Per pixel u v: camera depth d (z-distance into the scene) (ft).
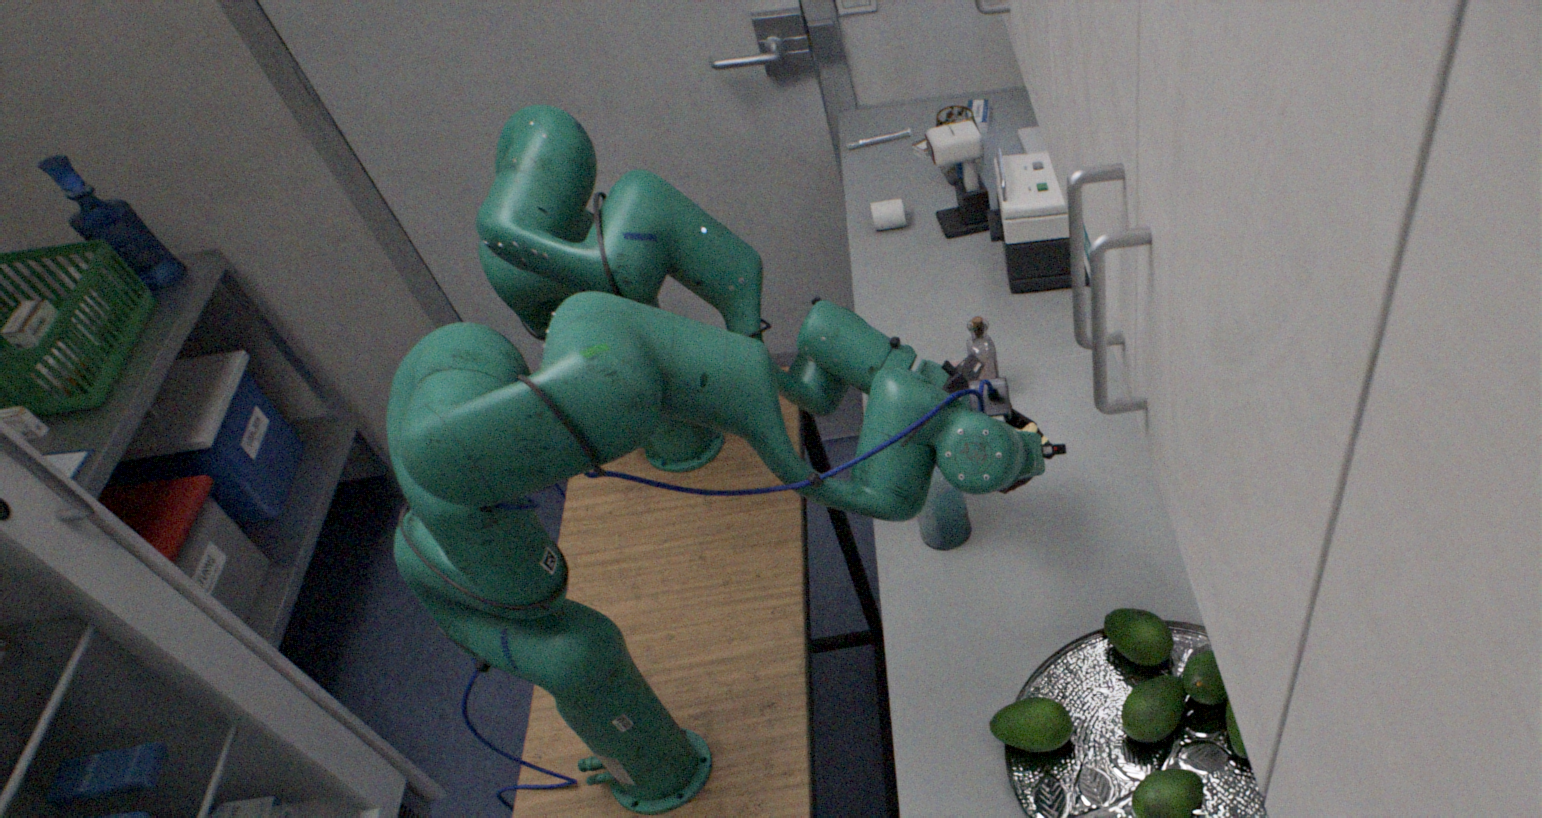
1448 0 0.785
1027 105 7.075
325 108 6.501
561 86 6.664
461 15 6.245
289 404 8.199
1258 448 1.504
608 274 3.414
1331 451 1.206
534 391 2.315
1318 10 1.026
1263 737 1.781
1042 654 4.241
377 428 8.529
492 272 3.995
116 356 6.111
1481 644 0.915
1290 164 1.176
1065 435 5.042
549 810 3.979
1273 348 1.354
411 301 7.696
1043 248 5.531
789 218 7.675
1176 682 3.914
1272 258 1.295
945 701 4.115
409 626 8.312
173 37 6.104
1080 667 4.191
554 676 3.210
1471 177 0.797
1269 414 1.421
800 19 6.526
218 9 6.035
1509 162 0.742
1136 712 3.819
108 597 4.863
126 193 6.738
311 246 7.234
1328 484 1.235
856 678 7.860
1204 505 1.924
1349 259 1.057
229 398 7.028
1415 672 1.073
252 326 7.623
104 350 6.249
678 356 2.576
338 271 7.412
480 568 2.868
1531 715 0.848
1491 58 0.742
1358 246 1.029
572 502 5.003
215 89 6.358
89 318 5.969
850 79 6.971
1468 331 0.842
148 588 5.104
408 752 7.582
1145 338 2.211
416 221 7.183
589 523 4.912
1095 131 2.376
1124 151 2.089
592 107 6.800
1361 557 1.169
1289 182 1.189
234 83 6.351
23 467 4.544
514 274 4.004
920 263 5.971
